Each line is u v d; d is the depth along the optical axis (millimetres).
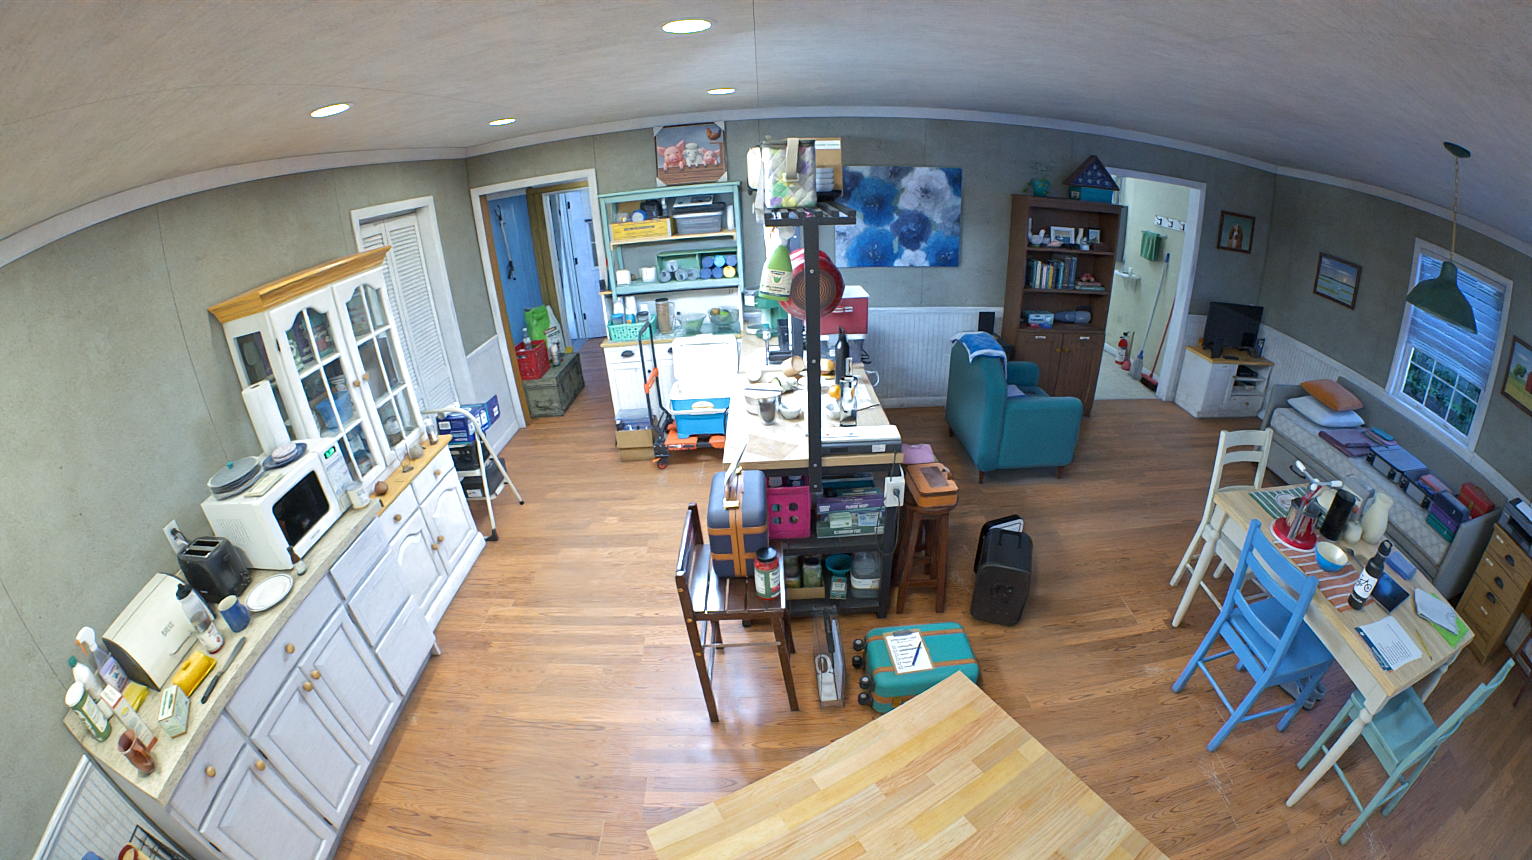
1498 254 1402
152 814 886
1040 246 3890
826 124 3684
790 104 3458
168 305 1364
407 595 2219
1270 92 1289
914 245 4090
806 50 1786
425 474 2681
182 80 572
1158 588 2622
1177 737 1841
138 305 1206
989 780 967
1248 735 1753
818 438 2136
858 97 3130
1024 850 827
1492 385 1684
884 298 4331
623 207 3837
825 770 1025
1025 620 2546
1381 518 1539
